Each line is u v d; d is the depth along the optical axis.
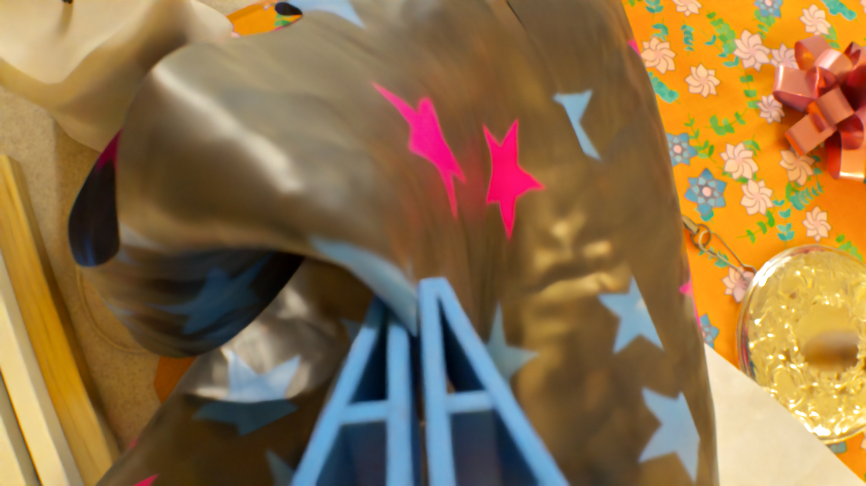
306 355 0.215
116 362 0.248
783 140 0.271
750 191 0.266
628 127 0.226
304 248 0.092
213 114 0.096
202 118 0.096
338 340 0.216
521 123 0.209
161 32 0.207
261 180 0.092
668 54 0.277
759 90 0.275
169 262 0.130
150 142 0.096
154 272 0.139
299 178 0.093
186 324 0.177
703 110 0.273
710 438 0.216
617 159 0.223
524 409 0.209
